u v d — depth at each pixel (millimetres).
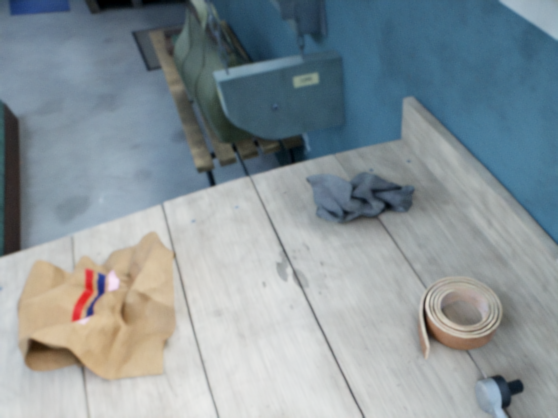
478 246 590
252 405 463
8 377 462
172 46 1629
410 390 481
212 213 599
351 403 470
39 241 1720
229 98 808
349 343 504
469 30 469
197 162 1297
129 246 564
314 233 585
